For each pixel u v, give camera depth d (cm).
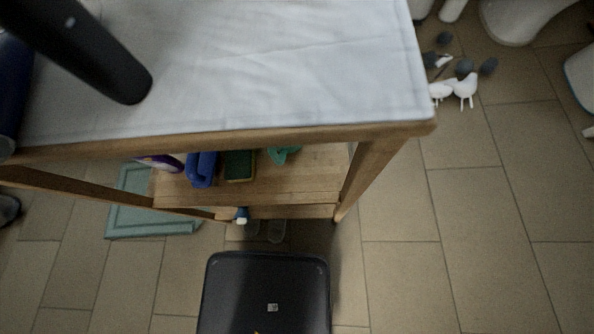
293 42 16.3
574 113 87.1
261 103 15.0
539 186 80.5
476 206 81.7
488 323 70.0
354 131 13.3
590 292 68.5
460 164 87.7
